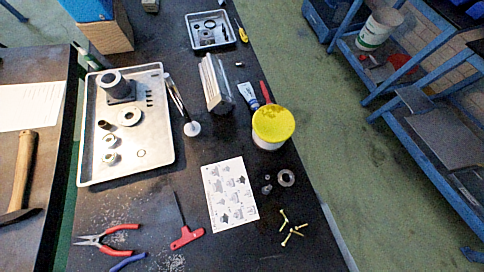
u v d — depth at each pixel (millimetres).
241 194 573
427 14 1215
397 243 1323
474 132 1474
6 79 739
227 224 537
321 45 2159
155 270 490
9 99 702
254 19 2339
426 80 1235
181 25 903
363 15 2077
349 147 1621
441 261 1293
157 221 538
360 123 1726
